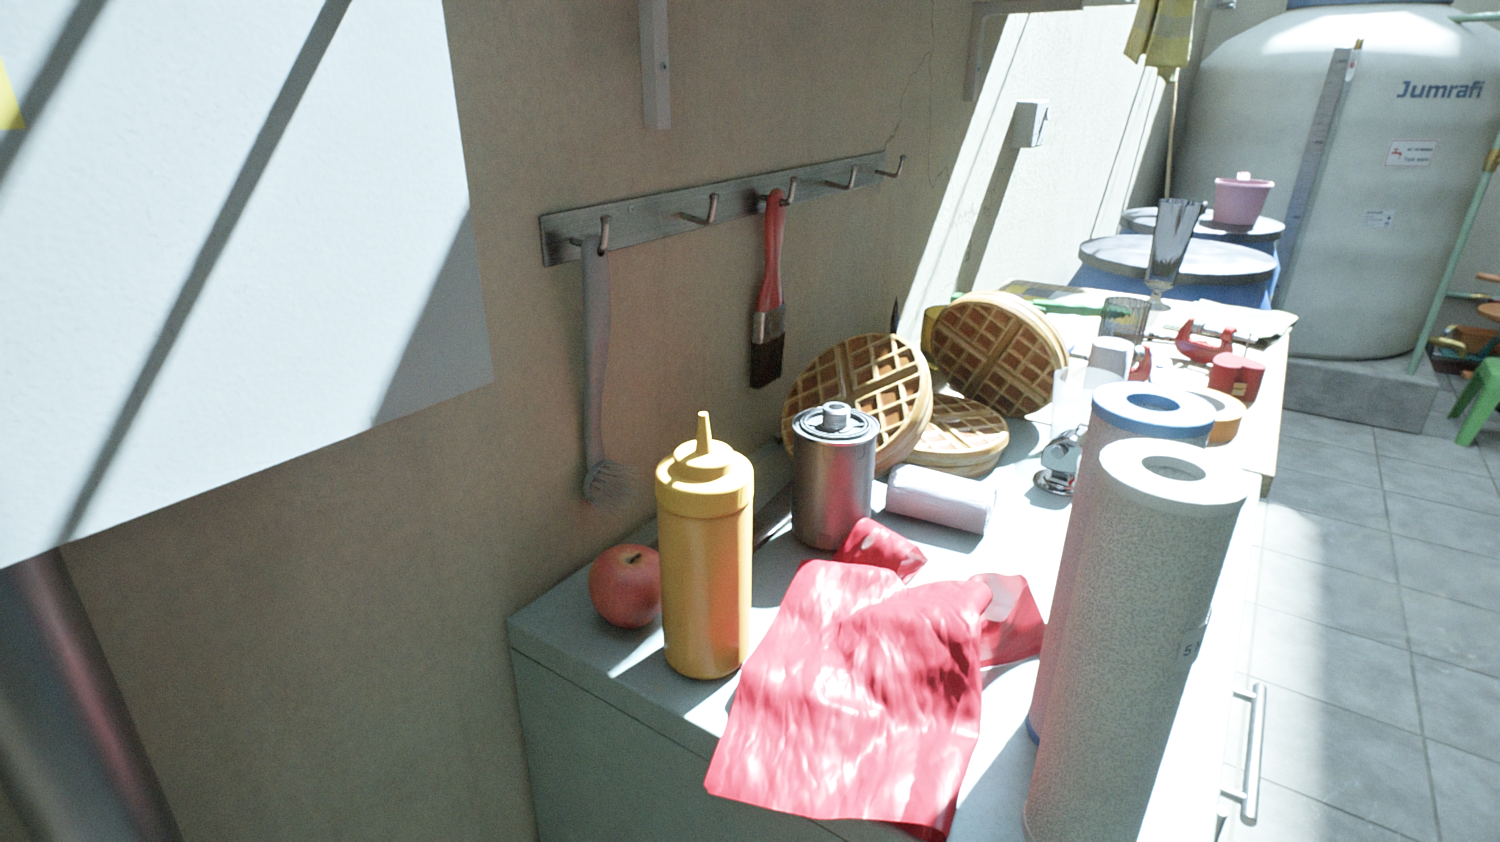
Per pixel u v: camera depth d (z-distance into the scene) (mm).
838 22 874
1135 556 349
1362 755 1496
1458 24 2586
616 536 755
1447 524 2259
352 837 574
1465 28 2573
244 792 494
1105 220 2565
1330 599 1937
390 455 525
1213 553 341
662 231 699
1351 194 2706
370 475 516
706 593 532
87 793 356
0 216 217
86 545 392
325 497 493
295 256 285
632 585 591
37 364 231
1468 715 1590
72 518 247
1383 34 2584
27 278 225
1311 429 2856
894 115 1051
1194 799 480
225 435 280
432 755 621
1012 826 463
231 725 477
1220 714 544
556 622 632
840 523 698
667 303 736
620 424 720
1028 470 874
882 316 1180
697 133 714
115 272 242
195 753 462
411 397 340
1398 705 1615
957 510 737
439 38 312
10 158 216
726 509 508
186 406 267
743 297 844
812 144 890
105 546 399
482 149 529
